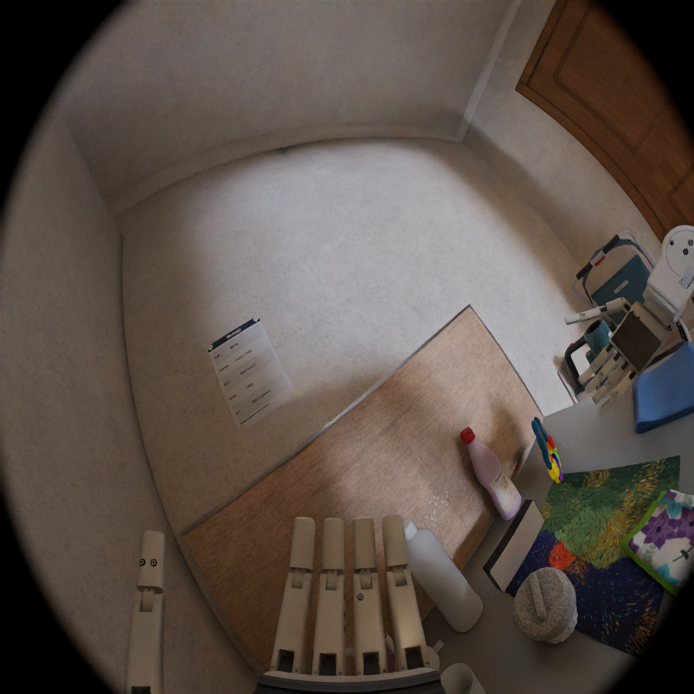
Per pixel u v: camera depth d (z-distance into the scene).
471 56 0.982
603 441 0.299
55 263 0.184
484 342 0.638
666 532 0.088
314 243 0.663
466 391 0.554
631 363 0.215
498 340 0.678
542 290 0.907
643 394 0.242
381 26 0.659
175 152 0.620
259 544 0.331
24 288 0.111
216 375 0.447
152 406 0.379
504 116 1.242
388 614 0.319
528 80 0.938
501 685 0.126
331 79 0.798
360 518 0.127
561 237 1.344
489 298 0.753
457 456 0.480
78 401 0.195
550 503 0.321
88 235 0.304
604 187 0.898
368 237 0.726
